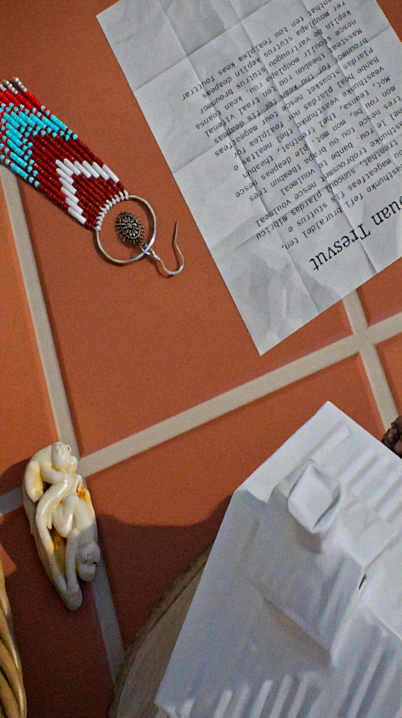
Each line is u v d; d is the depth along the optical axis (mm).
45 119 642
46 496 554
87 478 571
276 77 637
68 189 626
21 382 592
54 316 603
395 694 415
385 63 632
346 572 392
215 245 606
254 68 640
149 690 502
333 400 571
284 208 609
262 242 604
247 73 640
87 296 605
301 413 570
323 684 426
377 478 467
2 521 568
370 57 635
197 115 634
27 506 561
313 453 464
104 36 659
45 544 548
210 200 616
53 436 580
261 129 627
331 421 483
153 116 637
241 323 590
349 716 422
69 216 622
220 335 589
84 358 593
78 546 548
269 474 450
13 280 613
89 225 617
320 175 613
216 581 443
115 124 638
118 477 569
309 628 402
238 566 438
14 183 633
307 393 573
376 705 418
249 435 569
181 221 614
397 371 572
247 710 440
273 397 575
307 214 606
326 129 622
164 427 576
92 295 605
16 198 629
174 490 564
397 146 614
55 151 634
